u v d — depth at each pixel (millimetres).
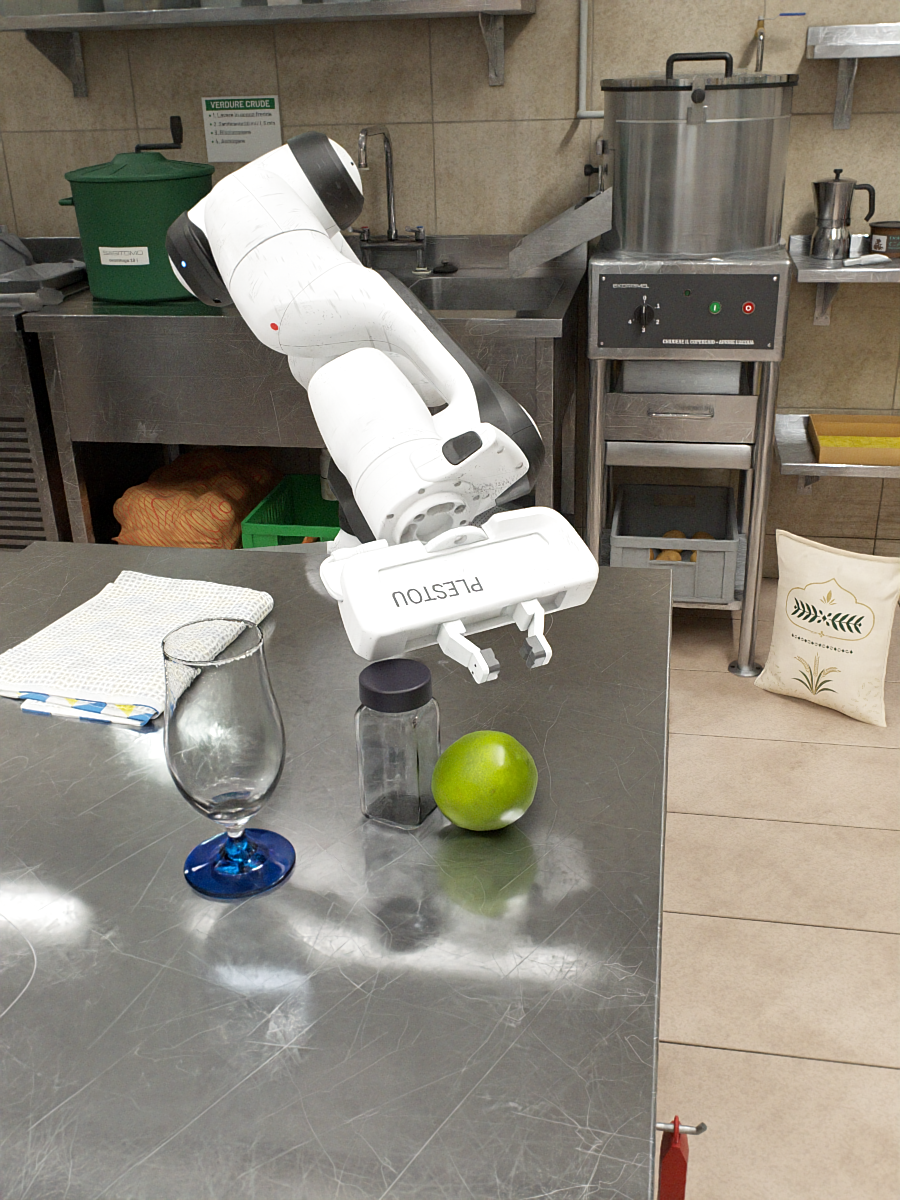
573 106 2992
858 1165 1606
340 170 1188
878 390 3142
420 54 3007
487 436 878
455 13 2747
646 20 2882
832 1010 1868
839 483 3264
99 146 3254
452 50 2989
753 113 2419
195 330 2682
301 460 3532
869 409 3169
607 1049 657
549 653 855
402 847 832
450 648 849
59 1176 591
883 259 2766
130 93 3180
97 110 3214
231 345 2706
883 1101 1703
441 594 853
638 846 825
